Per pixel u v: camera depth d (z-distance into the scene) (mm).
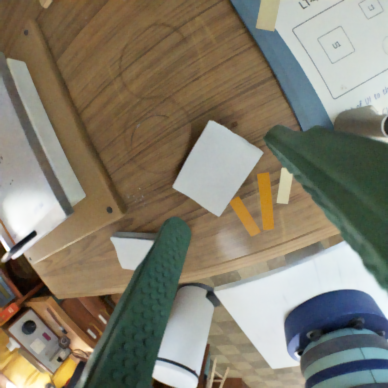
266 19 100
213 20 111
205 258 184
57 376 898
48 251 249
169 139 153
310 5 89
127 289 65
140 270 71
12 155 165
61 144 169
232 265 180
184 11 113
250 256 172
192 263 190
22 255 910
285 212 149
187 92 136
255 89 124
